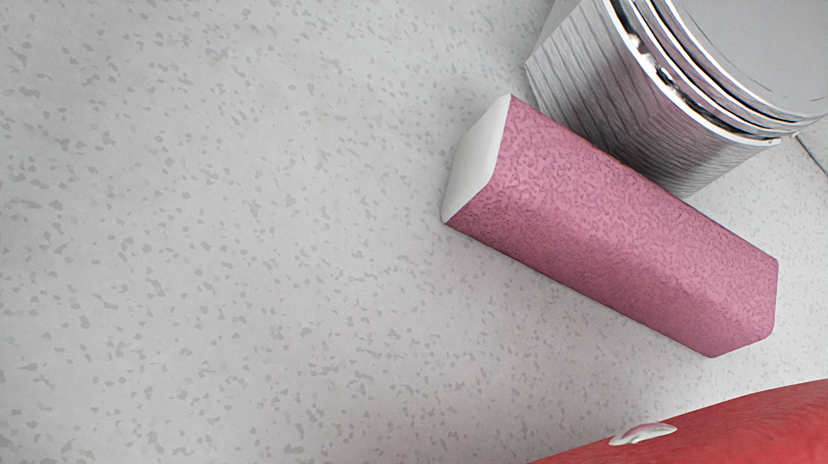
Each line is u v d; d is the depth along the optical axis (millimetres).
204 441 153
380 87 192
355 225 180
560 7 206
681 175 216
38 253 143
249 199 168
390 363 178
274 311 166
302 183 175
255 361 161
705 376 234
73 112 152
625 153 209
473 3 214
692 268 202
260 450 158
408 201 189
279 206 171
